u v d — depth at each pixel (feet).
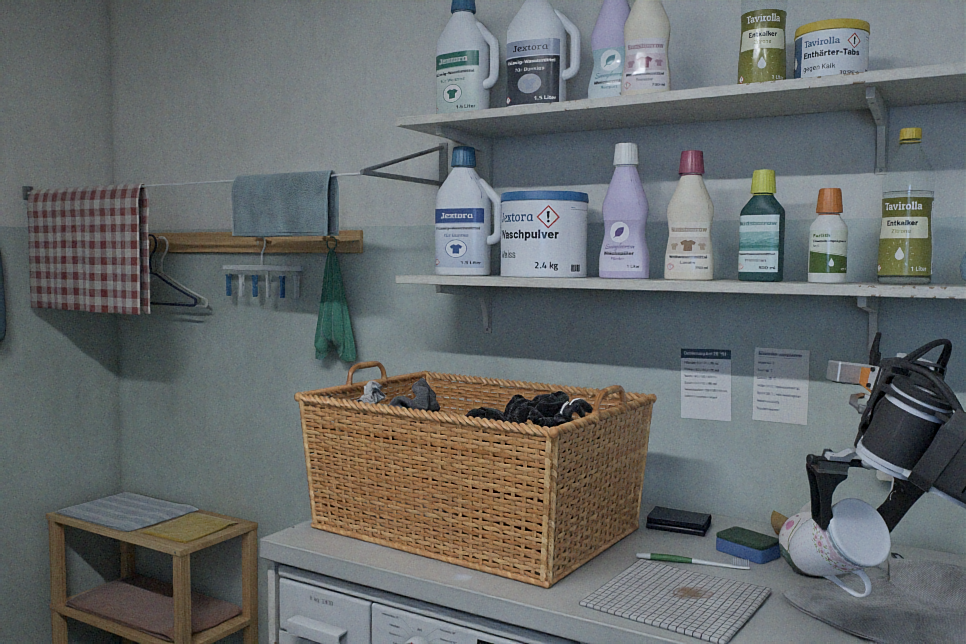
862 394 3.308
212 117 7.975
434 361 6.822
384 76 6.908
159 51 8.304
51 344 8.280
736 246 5.521
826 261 4.686
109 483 8.912
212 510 8.308
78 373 8.545
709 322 5.643
